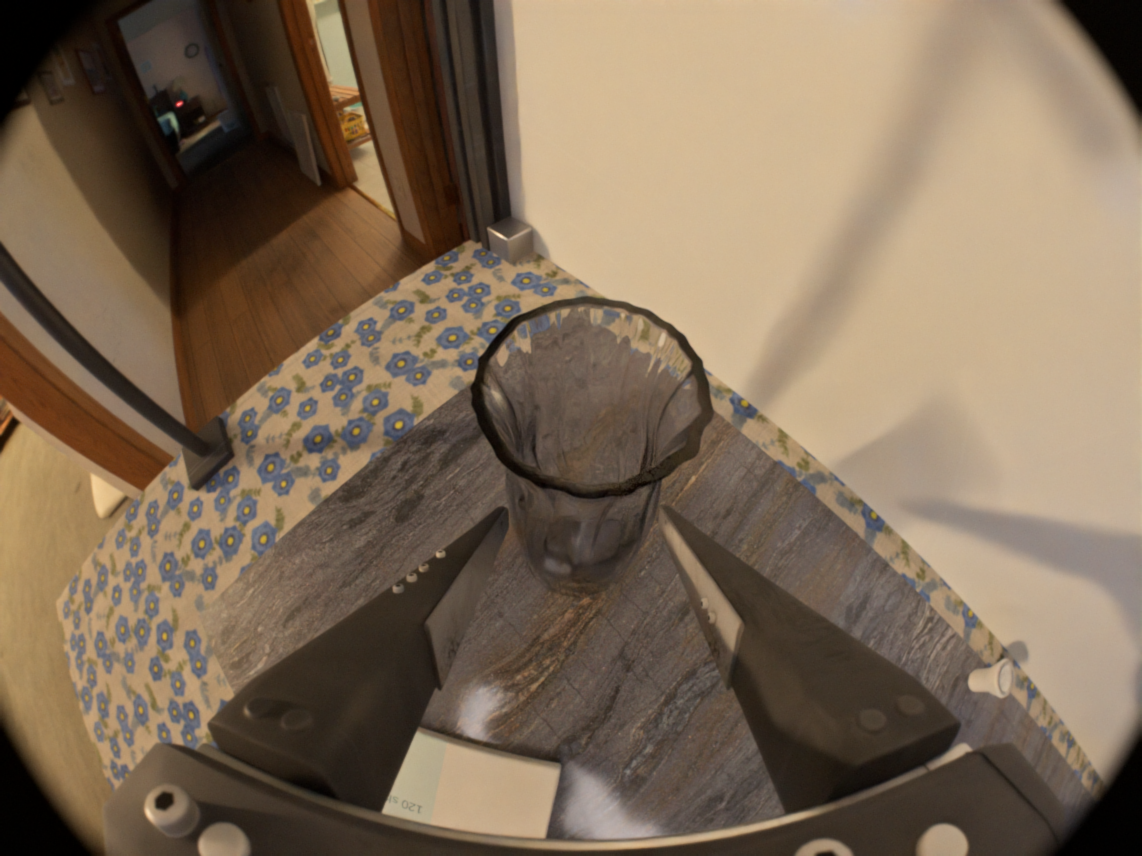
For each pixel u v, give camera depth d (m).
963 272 0.144
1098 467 0.108
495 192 0.399
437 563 0.101
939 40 0.078
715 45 0.161
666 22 0.167
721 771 0.204
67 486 0.954
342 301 1.441
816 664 0.052
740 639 0.071
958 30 0.067
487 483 0.309
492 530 0.133
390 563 0.275
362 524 0.288
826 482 0.313
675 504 0.304
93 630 0.198
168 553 0.257
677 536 0.127
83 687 0.161
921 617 0.248
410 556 0.278
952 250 0.143
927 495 0.242
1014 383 0.147
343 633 0.062
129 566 0.243
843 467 0.304
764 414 0.345
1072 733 0.137
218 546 0.268
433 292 0.415
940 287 0.161
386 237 1.653
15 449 0.998
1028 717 0.173
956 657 0.225
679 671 0.243
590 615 0.262
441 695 0.230
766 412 0.342
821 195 0.186
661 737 0.219
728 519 0.298
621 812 0.192
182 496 0.287
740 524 0.295
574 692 0.236
